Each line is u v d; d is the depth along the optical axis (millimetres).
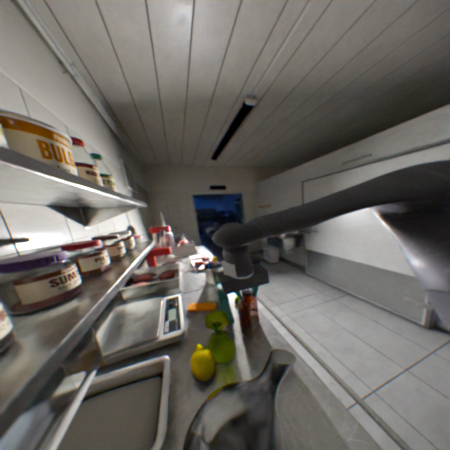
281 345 408
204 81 962
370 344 980
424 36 778
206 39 731
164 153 2021
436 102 1312
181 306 572
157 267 937
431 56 889
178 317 507
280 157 2456
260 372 343
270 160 2576
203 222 6564
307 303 1441
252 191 2995
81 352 212
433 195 163
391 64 924
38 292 216
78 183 241
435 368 817
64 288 239
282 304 1448
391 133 1100
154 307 556
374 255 1277
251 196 3004
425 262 155
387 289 1236
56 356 149
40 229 431
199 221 6855
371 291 1349
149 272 922
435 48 843
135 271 897
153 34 698
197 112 1249
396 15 683
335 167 1511
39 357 142
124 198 451
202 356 349
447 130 883
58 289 232
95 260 346
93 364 217
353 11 659
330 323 1177
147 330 445
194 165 2576
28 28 541
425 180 167
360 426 250
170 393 313
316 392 300
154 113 1230
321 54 837
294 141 1902
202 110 1229
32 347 154
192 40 731
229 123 1432
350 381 782
